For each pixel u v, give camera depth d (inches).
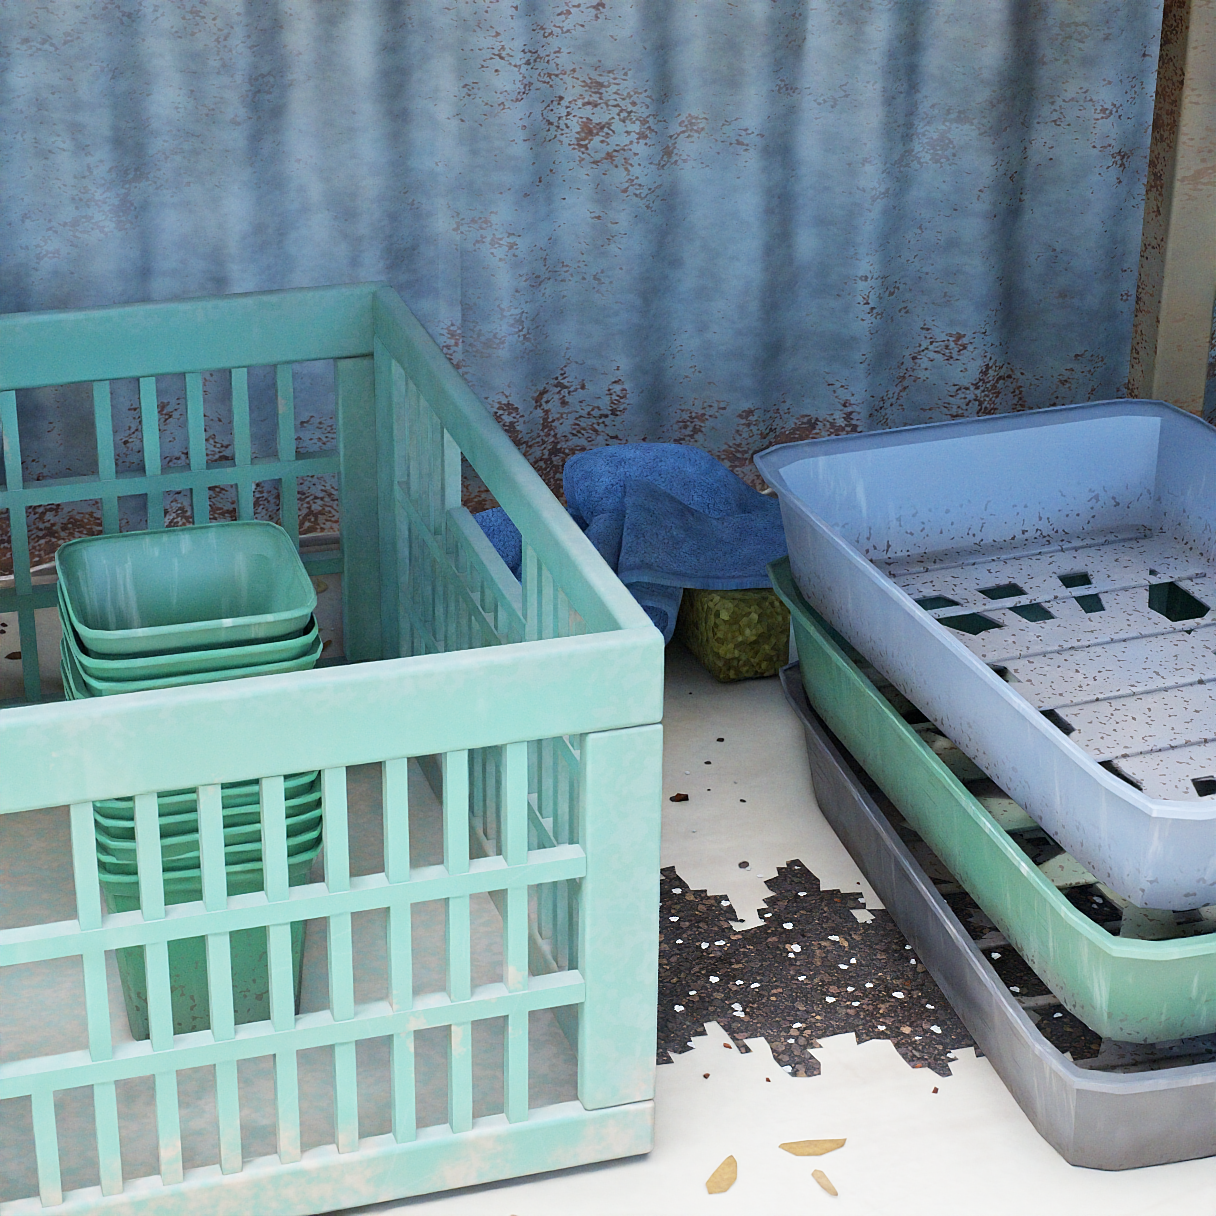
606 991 38.96
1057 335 69.50
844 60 64.79
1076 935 39.34
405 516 50.36
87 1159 40.05
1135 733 43.66
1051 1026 43.89
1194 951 38.04
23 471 63.16
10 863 47.64
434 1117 41.07
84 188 60.62
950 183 66.97
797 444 49.03
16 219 60.87
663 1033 43.64
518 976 38.47
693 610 55.33
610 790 37.59
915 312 68.45
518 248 64.07
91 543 41.95
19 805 34.93
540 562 41.24
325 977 44.49
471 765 47.23
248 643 39.79
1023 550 49.89
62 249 61.34
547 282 65.10
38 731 34.59
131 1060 37.05
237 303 49.24
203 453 50.30
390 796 36.64
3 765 34.63
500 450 42.78
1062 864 44.21
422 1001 38.33
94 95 59.74
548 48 62.74
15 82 59.72
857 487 49.23
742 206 65.32
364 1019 37.93
